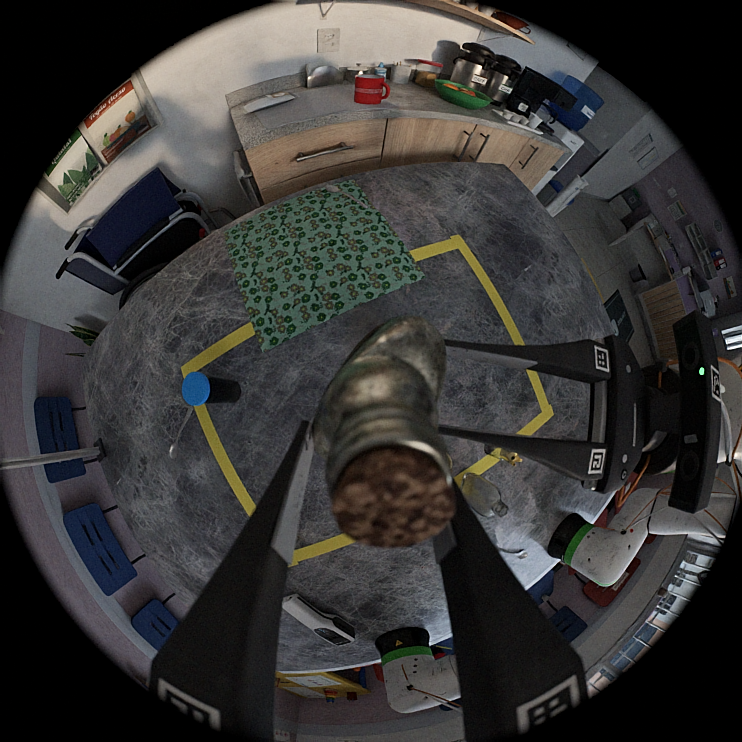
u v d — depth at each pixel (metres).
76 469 0.353
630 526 0.210
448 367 0.417
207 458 0.355
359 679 0.577
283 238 0.411
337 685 0.453
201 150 0.411
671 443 0.064
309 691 0.411
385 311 0.416
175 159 0.366
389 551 0.371
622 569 0.161
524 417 0.424
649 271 1.254
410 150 0.525
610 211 1.877
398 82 0.368
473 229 0.461
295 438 0.085
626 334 1.465
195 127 0.292
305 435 0.088
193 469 0.349
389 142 0.470
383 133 0.427
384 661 0.252
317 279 0.409
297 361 0.392
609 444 0.093
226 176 0.613
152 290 0.370
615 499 0.810
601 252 1.568
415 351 0.084
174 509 0.330
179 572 0.302
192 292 0.382
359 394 0.060
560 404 0.438
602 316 0.494
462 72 0.268
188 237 0.591
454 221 0.457
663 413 0.065
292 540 0.058
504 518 0.399
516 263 0.464
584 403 0.449
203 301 0.383
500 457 0.353
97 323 0.681
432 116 0.363
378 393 0.059
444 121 0.404
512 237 0.474
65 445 0.348
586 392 0.453
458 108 0.367
